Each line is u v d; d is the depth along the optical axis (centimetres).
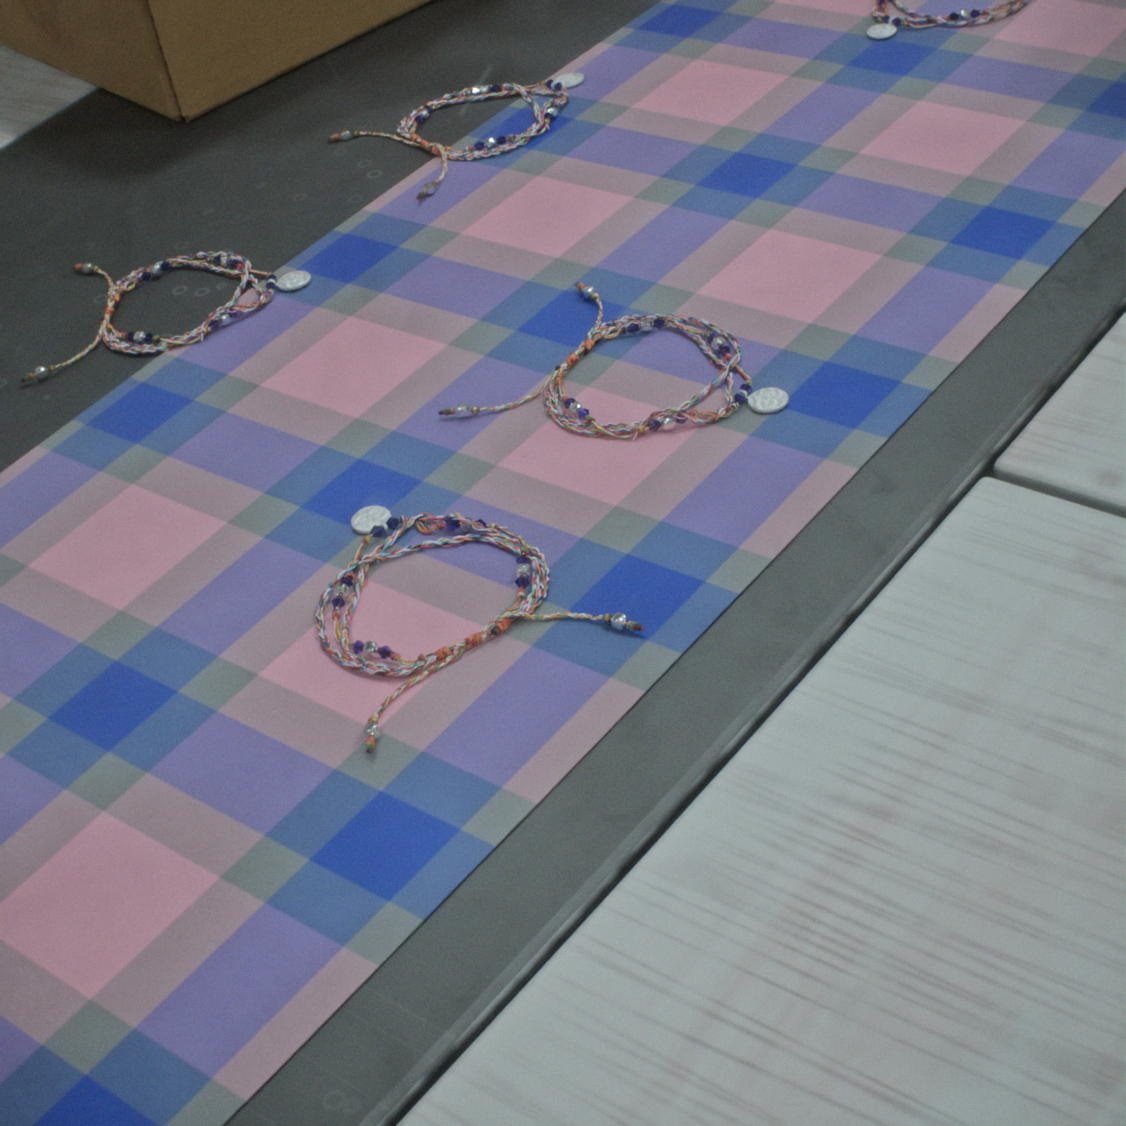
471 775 50.4
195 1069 44.4
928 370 60.7
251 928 47.5
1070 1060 40.7
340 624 56.0
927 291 64.2
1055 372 59.8
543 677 52.8
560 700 52.0
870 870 45.8
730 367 62.1
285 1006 45.4
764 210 69.9
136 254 75.7
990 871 45.1
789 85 77.3
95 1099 44.1
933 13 80.5
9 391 69.4
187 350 69.2
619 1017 43.7
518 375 64.3
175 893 48.8
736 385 61.8
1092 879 44.4
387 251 72.2
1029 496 55.3
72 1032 45.8
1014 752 47.9
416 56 85.7
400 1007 45.0
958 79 75.5
